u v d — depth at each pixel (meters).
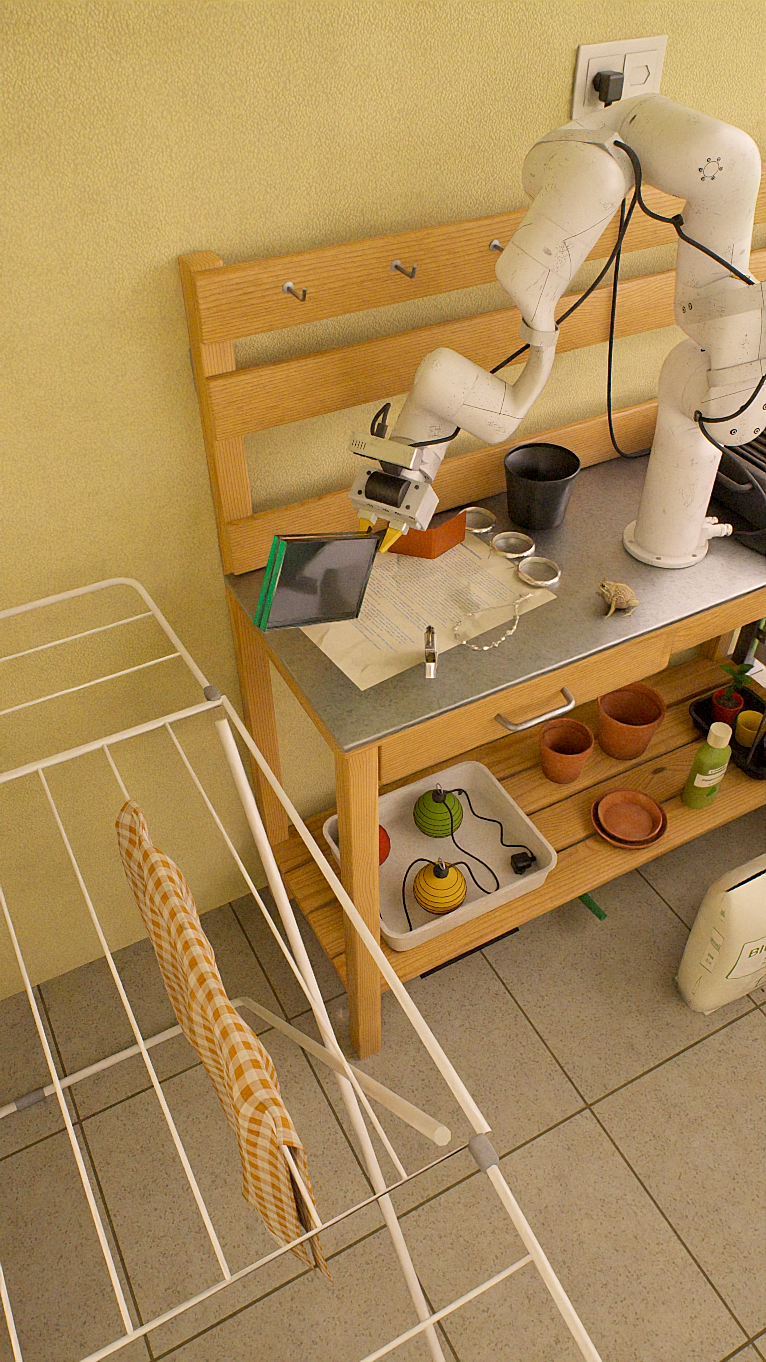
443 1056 0.864
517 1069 1.760
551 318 1.127
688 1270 1.521
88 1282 1.514
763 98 1.439
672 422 1.315
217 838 1.881
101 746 1.150
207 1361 1.438
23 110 1.007
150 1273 1.523
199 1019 0.960
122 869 1.804
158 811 1.755
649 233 1.400
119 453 1.293
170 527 1.401
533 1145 1.662
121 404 1.253
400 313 1.367
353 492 1.247
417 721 1.208
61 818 1.650
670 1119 1.692
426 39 1.156
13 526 1.284
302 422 1.400
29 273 1.105
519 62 1.228
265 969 1.911
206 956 0.945
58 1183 1.622
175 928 0.973
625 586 1.346
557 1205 1.592
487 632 1.326
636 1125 1.685
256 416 1.275
